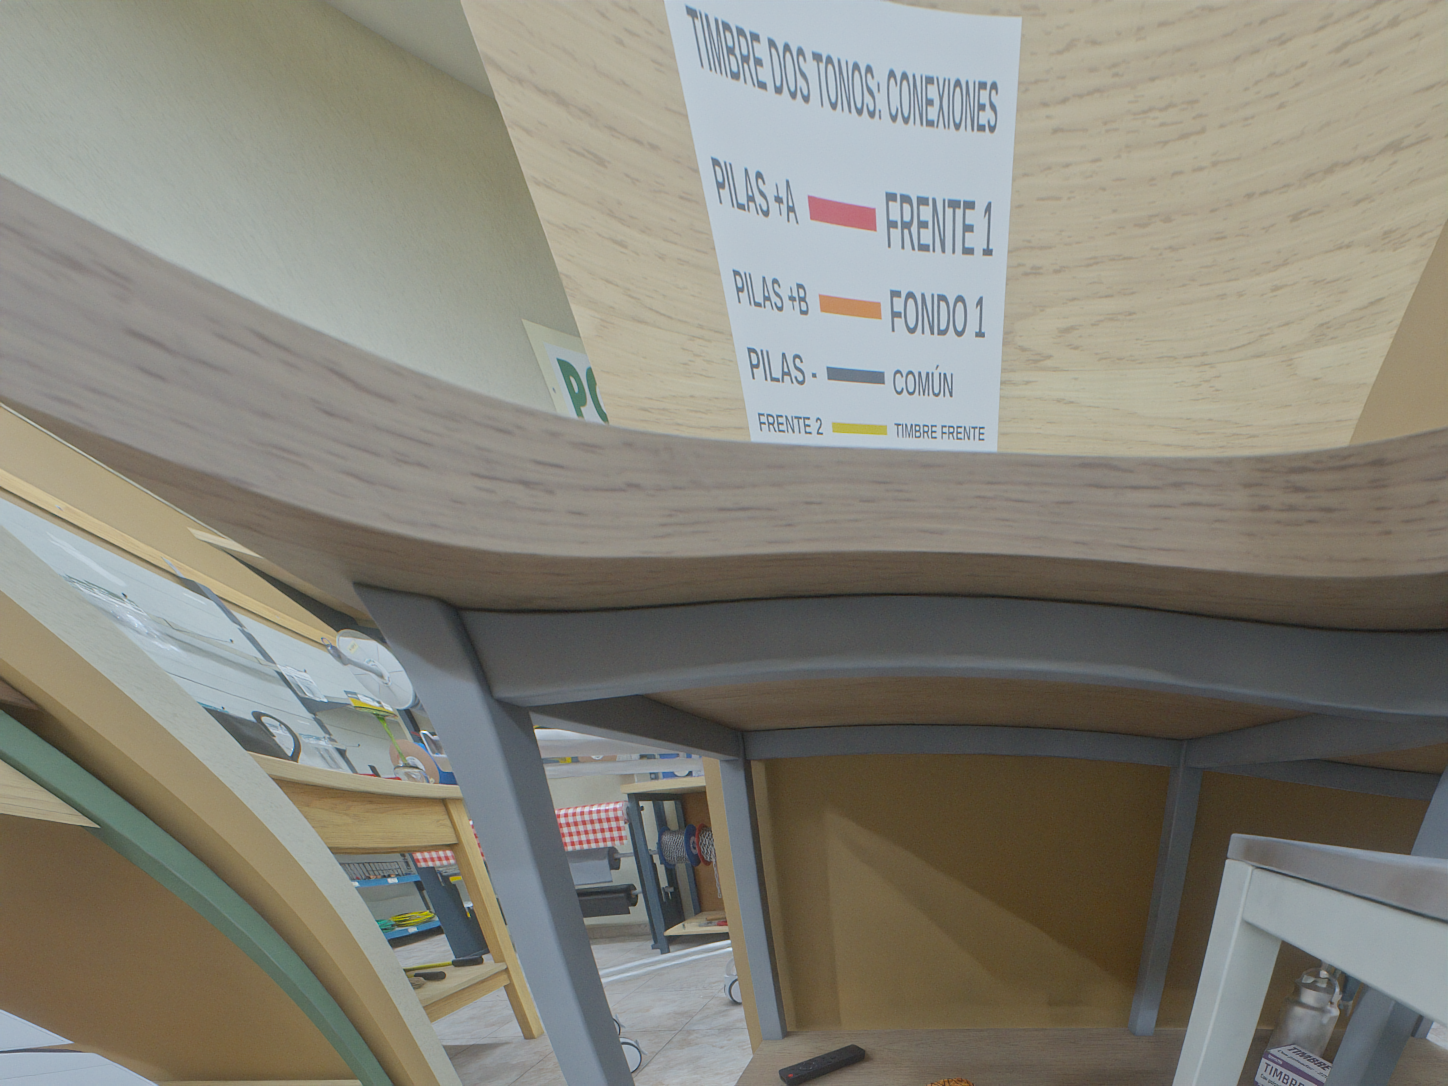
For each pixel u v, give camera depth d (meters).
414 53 1.621
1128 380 0.403
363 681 2.070
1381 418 0.549
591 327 0.388
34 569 0.682
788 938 0.887
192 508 0.200
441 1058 1.086
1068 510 0.186
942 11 0.350
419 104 1.644
